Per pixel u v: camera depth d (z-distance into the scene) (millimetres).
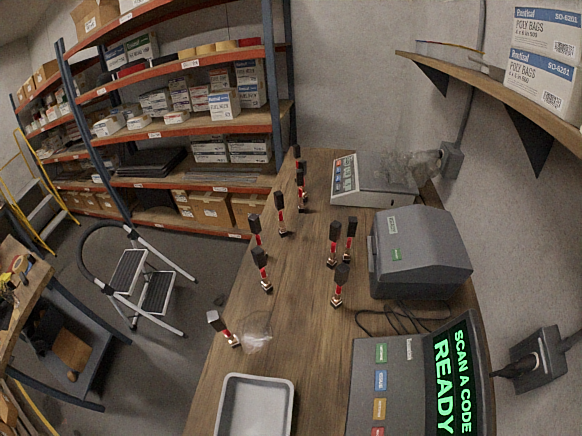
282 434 319
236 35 1271
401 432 269
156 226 1990
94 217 2284
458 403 226
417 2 864
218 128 1234
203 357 1204
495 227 477
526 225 354
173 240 1974
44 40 1109
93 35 838
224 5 1126
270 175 1562
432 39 798
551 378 146
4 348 303
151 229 2093
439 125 853
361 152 953
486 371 219
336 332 493
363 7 1044
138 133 1327
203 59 973
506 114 411
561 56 105
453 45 401
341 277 439
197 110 1479
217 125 1227
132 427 764
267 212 823
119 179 1700
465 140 644
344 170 909
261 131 1212
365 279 598
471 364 245
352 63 1305
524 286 332
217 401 370
